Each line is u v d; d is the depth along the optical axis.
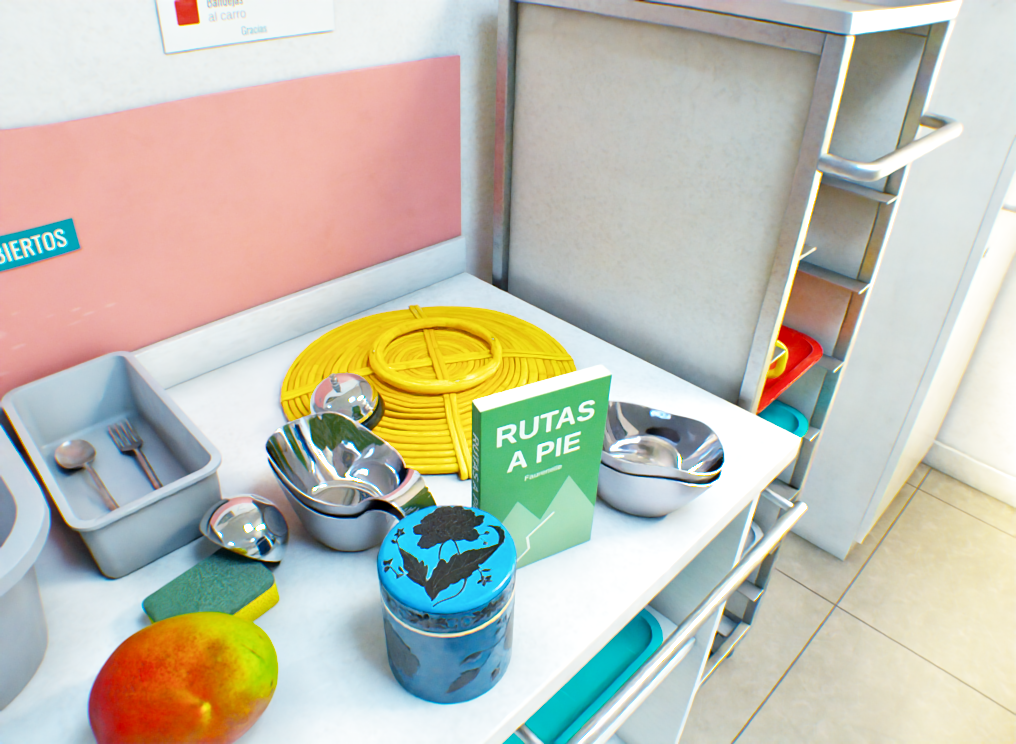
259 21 0.767
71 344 0.757
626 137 0.884
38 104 0.646
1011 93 1.215
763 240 0.807
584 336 1.006
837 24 0.649
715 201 0.831
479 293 1.102
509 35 0.936
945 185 1.349
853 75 0.964
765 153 0.767
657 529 0.702
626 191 0.915
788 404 1.244
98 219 0.726
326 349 0.917
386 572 0.499
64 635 0.564
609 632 0.616
